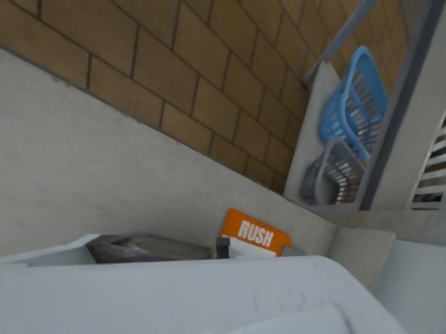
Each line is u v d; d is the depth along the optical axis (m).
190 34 0.601
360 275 0.175
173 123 0.644
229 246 0.093
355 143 0.752
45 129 0.070
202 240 0.121
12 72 0.062
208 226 0.121
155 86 0.588
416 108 0.315
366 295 0.062
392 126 0.350
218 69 0.678
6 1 0.401
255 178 0.909
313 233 0.194
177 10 0.566
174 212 0.106
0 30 0.407
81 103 0.073
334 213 0.286
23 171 0.070
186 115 0.660
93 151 0.079
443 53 0.292
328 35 0.918
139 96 0.572
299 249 0.187
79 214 0.083
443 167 0.366
